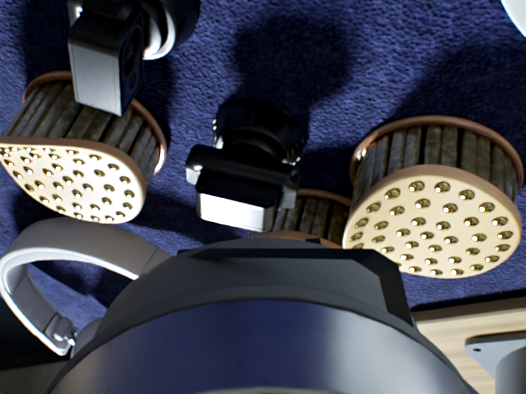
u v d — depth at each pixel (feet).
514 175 0.809
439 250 0.844
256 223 0.826
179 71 0.850
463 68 0.728
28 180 0.967
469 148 0.769
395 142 0.805
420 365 0.249
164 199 1.134
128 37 0.648
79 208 0.982
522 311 1.071
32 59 0.894
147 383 0.218
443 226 0.797
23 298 1.478
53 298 1.685
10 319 8.670
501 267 1.041
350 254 0.302
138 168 0.894
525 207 0.901
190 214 1.158
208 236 1.209
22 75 0.928
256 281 0.363
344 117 0.844
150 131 0.933
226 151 0.829
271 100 0.852
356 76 0.779
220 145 0.884
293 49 0.768
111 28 0.639
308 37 0.747
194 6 0.739
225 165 0.814
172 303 0.270
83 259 1.181
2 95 0.994
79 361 0.274
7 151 0.874
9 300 1.439
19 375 9.144
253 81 0.831
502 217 0.757
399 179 0.753
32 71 0.915
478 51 0.703
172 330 0.248
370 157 0.833
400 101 0.795
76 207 0.980
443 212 0.781
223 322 0.245
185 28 0.744
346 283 0.378
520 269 1.031
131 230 1.251
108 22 0.643
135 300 0.389
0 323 8.943
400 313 0.291
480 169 0.755
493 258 0.829
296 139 0.872
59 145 0.817
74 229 1.213
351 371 0.220
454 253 0.845
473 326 1.158
